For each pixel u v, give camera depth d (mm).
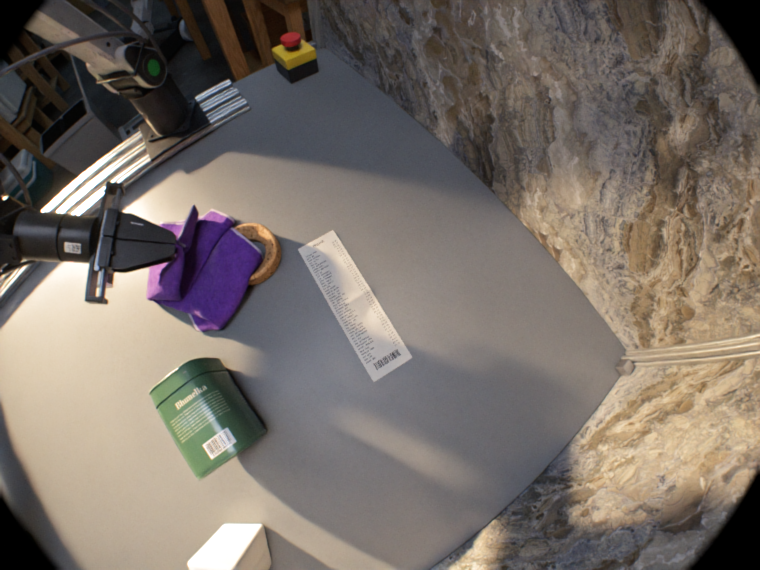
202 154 432
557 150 280
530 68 242
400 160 432
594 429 289
